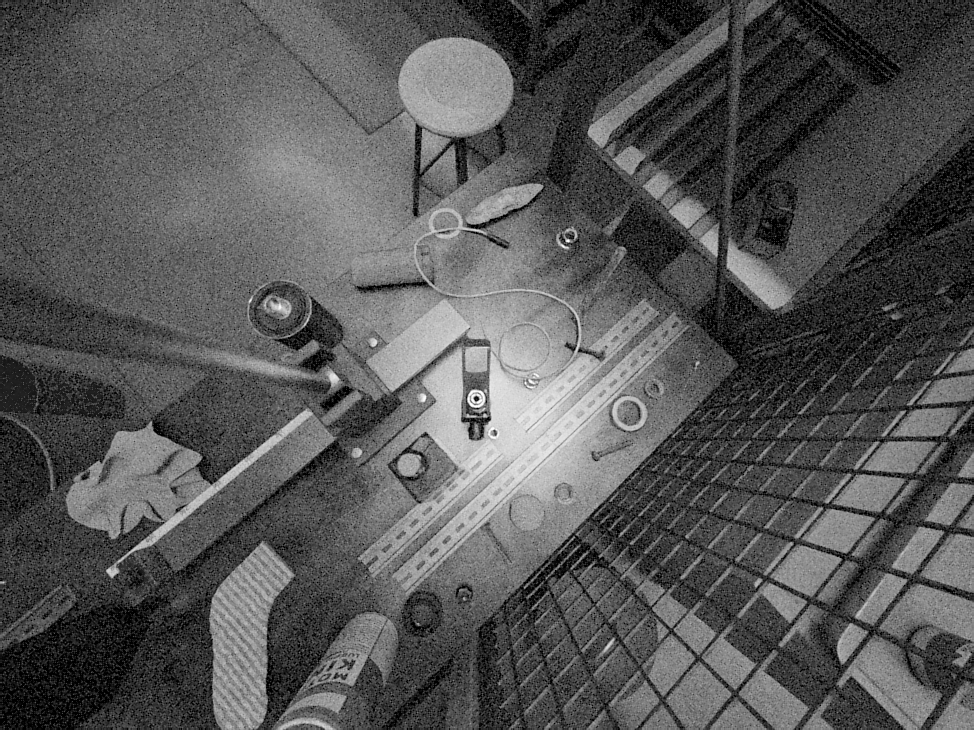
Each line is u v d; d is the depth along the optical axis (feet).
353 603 1.707
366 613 1.682
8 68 5.093
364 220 4.915
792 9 2.336
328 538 1.754
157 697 1.603
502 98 3.238
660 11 5.529
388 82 5.319
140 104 5.084
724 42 2.102
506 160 2.184
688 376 1.987
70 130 4.961
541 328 1.987
